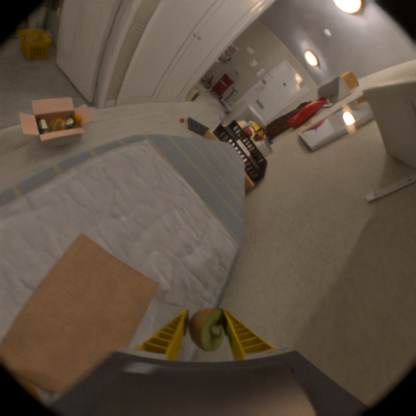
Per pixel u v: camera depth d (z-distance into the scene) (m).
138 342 0.129
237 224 0.359
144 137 0.267
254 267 0.293
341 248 0.179
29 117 0.519
